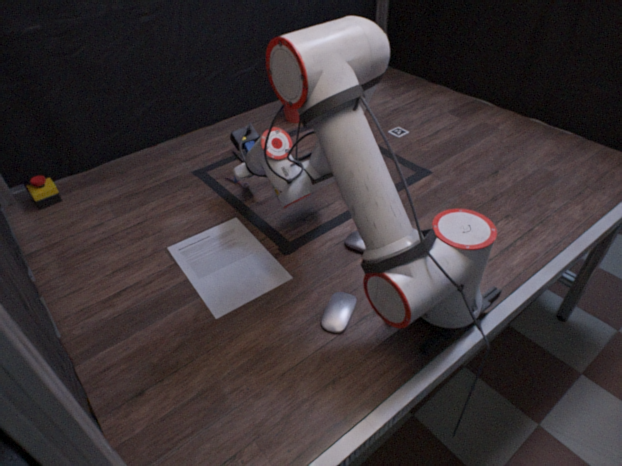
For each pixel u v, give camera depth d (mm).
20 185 1377
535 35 1487
